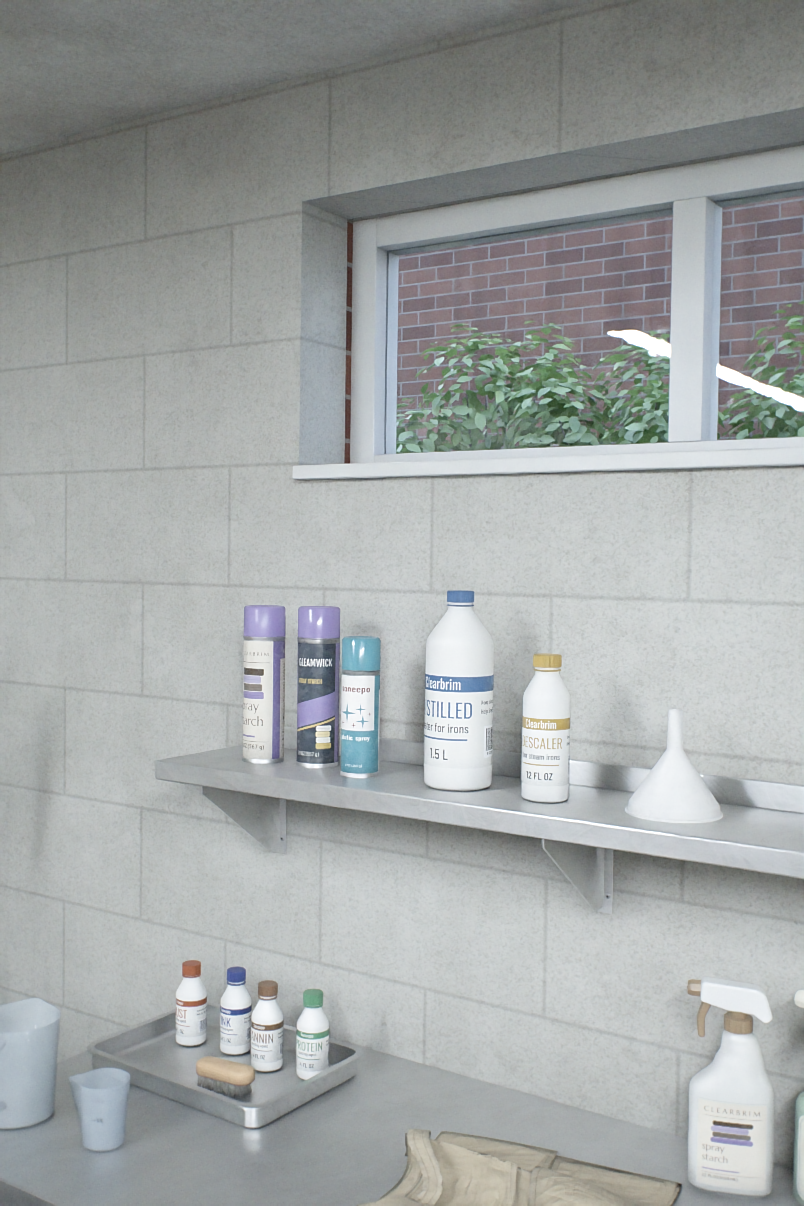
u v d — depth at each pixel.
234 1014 1.895
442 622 1.687
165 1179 1.527
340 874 1.973
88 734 2.289
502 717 1.804
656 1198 1.488
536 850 1.777
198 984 1.941
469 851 1.839
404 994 1.909
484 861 1.825
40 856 2.370
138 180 2.190
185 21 1.786
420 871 1.888
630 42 1.673
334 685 1.846
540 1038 1.779
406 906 1.904
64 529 2.315
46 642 2.349
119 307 2.223
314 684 1.834
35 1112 1.705
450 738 1.661
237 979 1.904
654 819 1.497
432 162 1.851
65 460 2.309
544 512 1.759
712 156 1.742
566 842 1.610
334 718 1.848
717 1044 1.633
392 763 1.887
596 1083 1.732
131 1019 2.242
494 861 1.816
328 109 1.956
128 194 2.205
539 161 1.774
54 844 2.347
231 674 2.092
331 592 1.972
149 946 2.213
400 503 1.895
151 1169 1.552
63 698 2.325
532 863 1.781
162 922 2.193
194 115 2.114
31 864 2.385
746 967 1.610
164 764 1.877
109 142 2.229
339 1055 1.869
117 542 2.237
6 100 2.109
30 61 1.939
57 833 2.342
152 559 2.190
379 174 1.905
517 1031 1.800
